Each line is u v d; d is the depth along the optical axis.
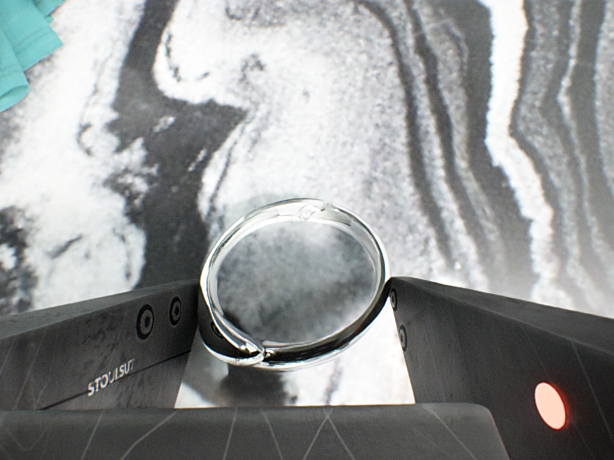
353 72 0.146
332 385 0.128
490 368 0.055
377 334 0.130
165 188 0.140
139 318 0.076
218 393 0.128
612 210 0.136
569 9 0.149
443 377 0.075
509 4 0.149
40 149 0.143
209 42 0.149
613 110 0.142
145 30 0.150
